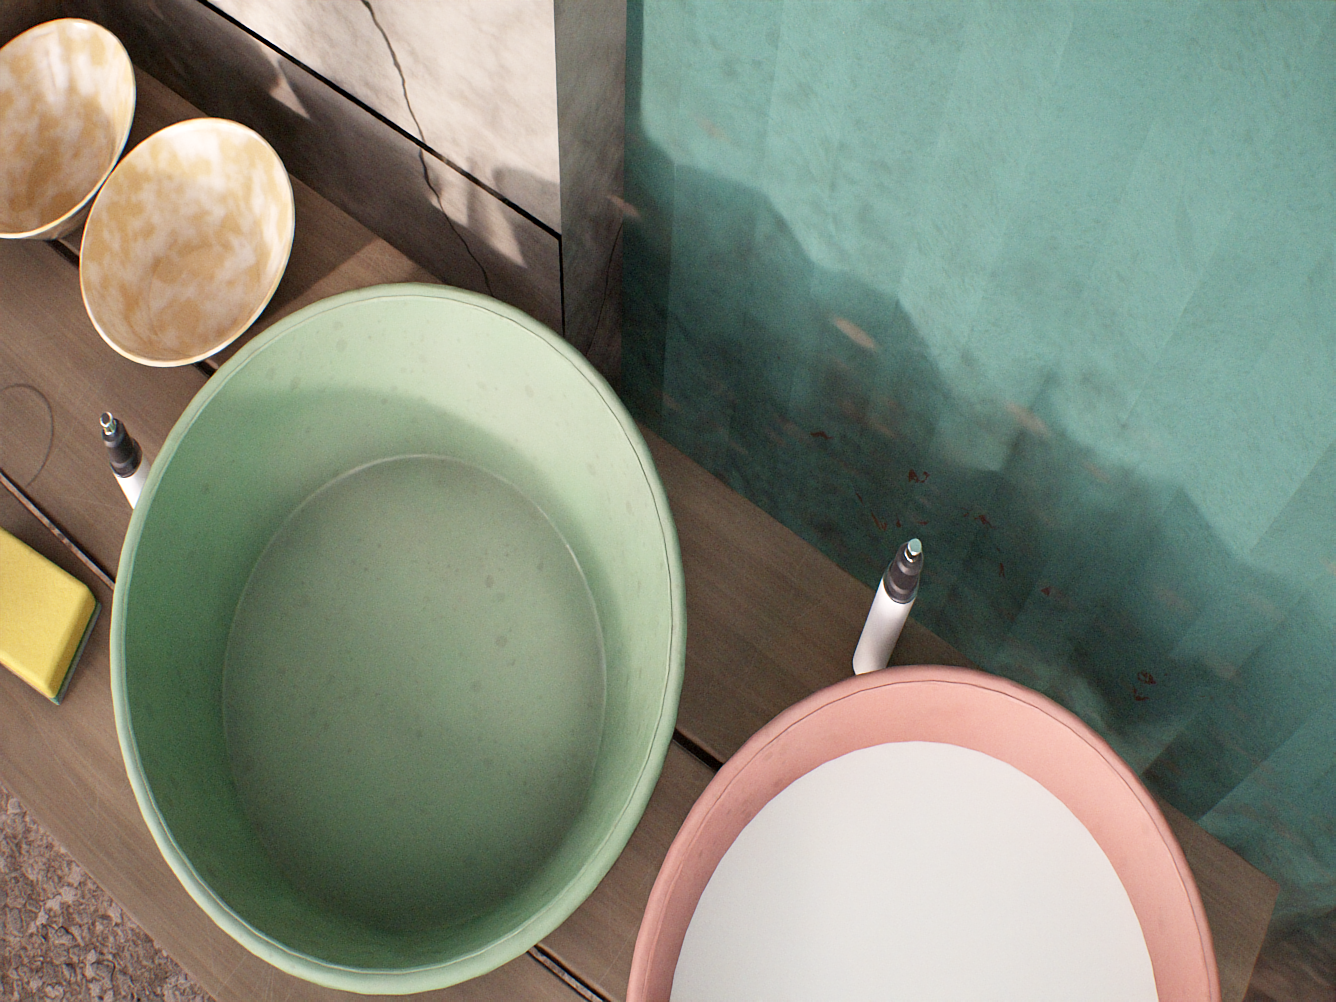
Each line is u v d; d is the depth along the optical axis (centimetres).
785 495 119.6
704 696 90.6
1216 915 86.3
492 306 85.2
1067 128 72.5
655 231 104.2
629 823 74.7
